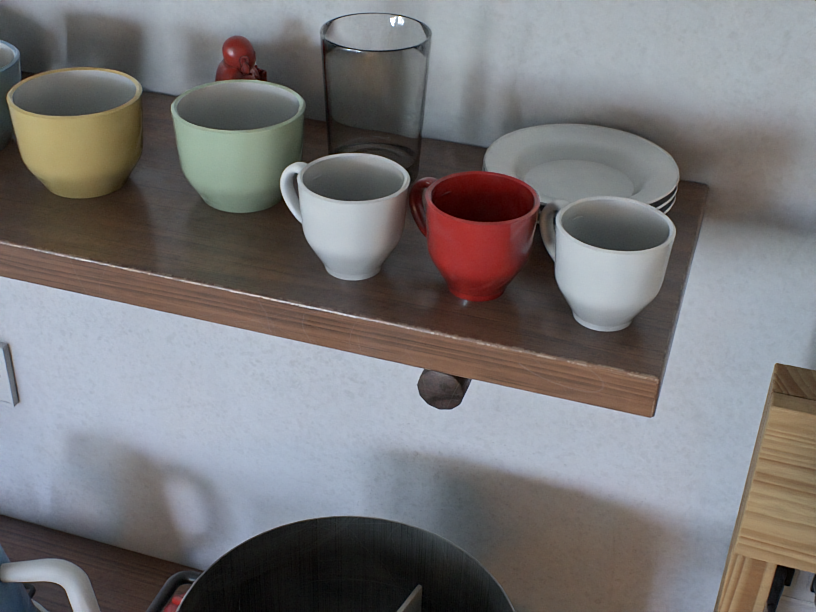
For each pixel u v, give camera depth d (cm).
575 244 60.5
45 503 121.2
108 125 71.9
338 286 67.1
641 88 77.7
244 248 70.4
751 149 77.4
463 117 83.0
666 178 73.2
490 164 74.3
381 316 64.6
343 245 65.0
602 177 75.9
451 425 98.1
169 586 87.0
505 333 63.5
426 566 92.0
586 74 78.4
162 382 106.5
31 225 72.0
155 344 104.3
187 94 74.4
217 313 67.8
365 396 99.5
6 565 97.5
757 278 82.1
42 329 107.9
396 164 67.4
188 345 103.0
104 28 88.7
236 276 67.7
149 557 119.7
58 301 105.3
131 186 76.8
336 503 107.4
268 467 107.8
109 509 118.3
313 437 104.0
